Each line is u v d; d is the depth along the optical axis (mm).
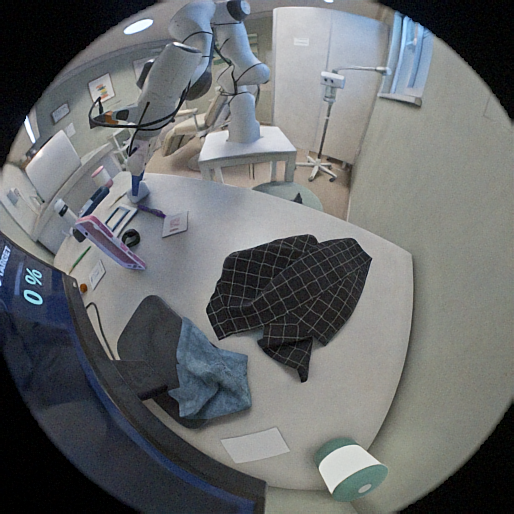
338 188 1506
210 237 285
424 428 58
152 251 271
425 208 258
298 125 1484
